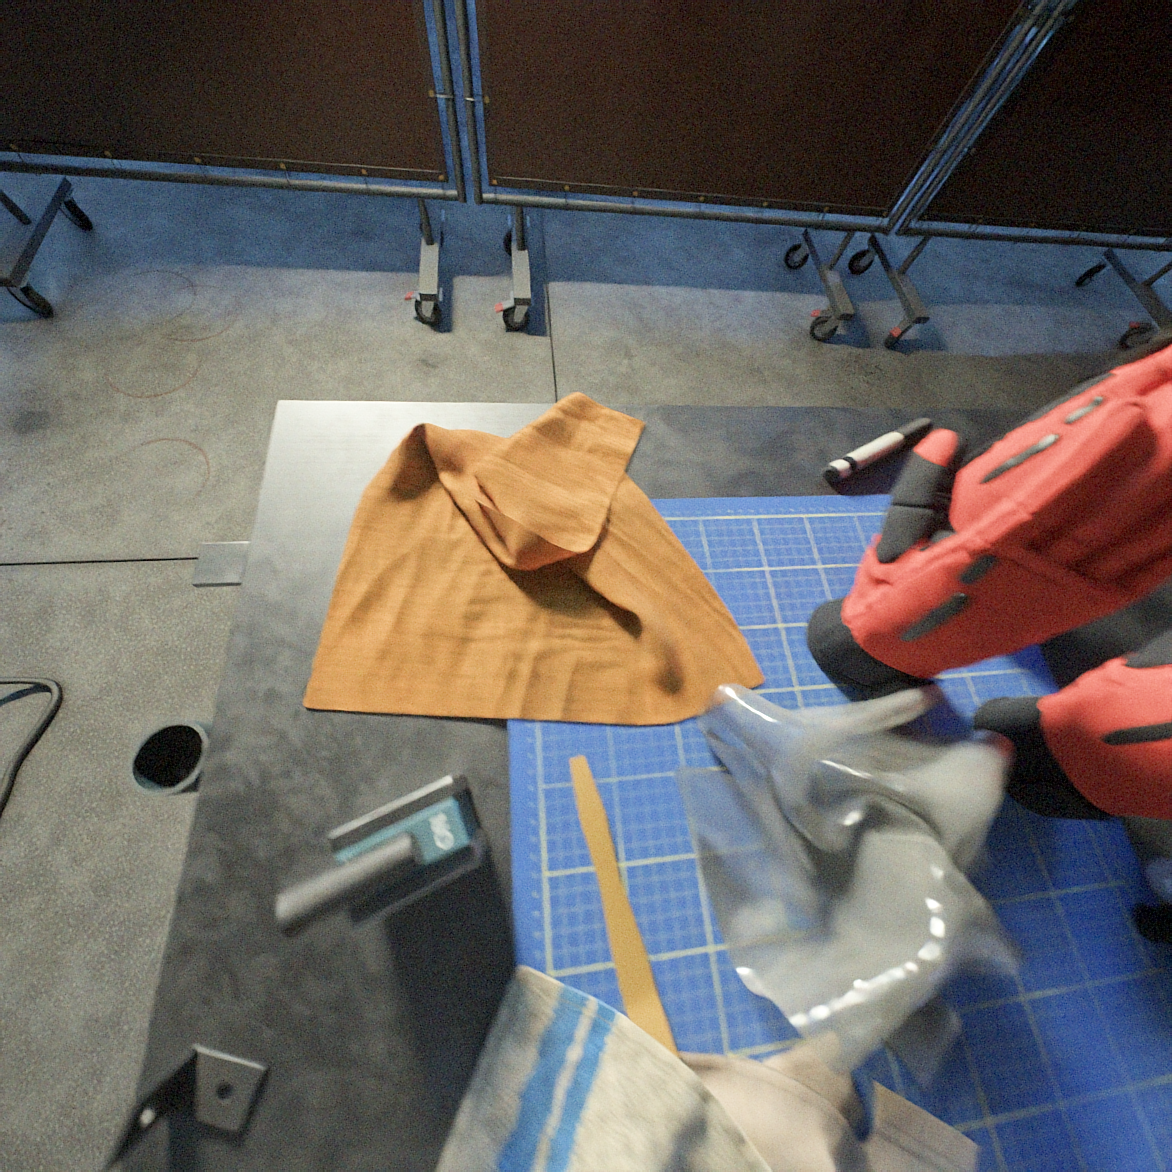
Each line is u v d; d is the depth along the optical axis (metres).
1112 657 0.383
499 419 0.405
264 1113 0.227
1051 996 0.281
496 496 0.351
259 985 0.245
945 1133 0.249
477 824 0.280
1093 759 0.273
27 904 0.889
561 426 0.400
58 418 1.289
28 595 1.103
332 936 0.256
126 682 1.056
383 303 1.596
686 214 1.489
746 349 1.715
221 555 0.388
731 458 0.418
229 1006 0.240
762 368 1.686
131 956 0.878
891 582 0.276
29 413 1.285
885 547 0.281
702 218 1.505
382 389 1.455
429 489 0.369
